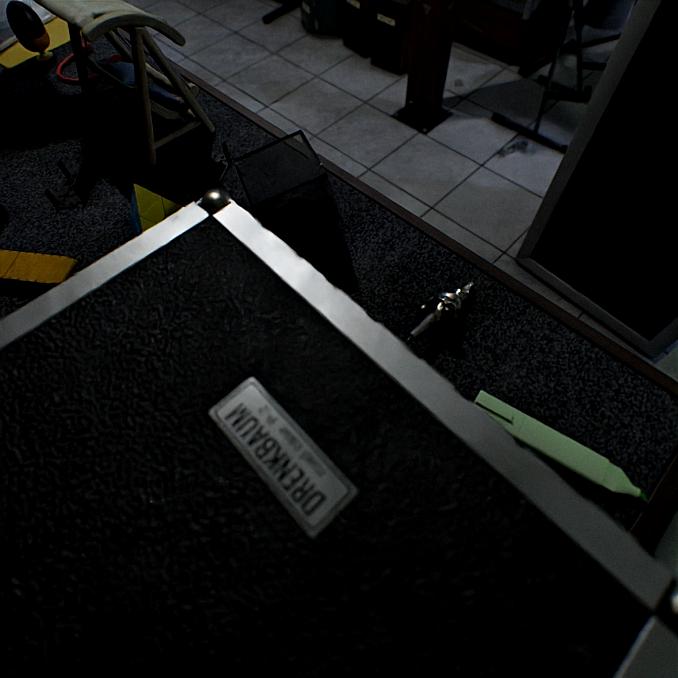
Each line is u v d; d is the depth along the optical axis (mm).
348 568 200
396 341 258
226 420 238
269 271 289
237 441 231
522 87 1946
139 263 297
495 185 1644
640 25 829
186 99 535
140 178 552
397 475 220
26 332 272
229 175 547
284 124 1884
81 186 528
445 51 1627
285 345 260
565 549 200
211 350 261
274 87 2027
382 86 1995
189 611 194
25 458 232
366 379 247
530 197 1605
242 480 222
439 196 1627
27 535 213
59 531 213
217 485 221
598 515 206
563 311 427
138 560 206
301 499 215
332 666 182
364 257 472
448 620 189
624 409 376
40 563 207
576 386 388
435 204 1610
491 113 1863
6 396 251
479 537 204
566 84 1944
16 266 464
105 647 189
